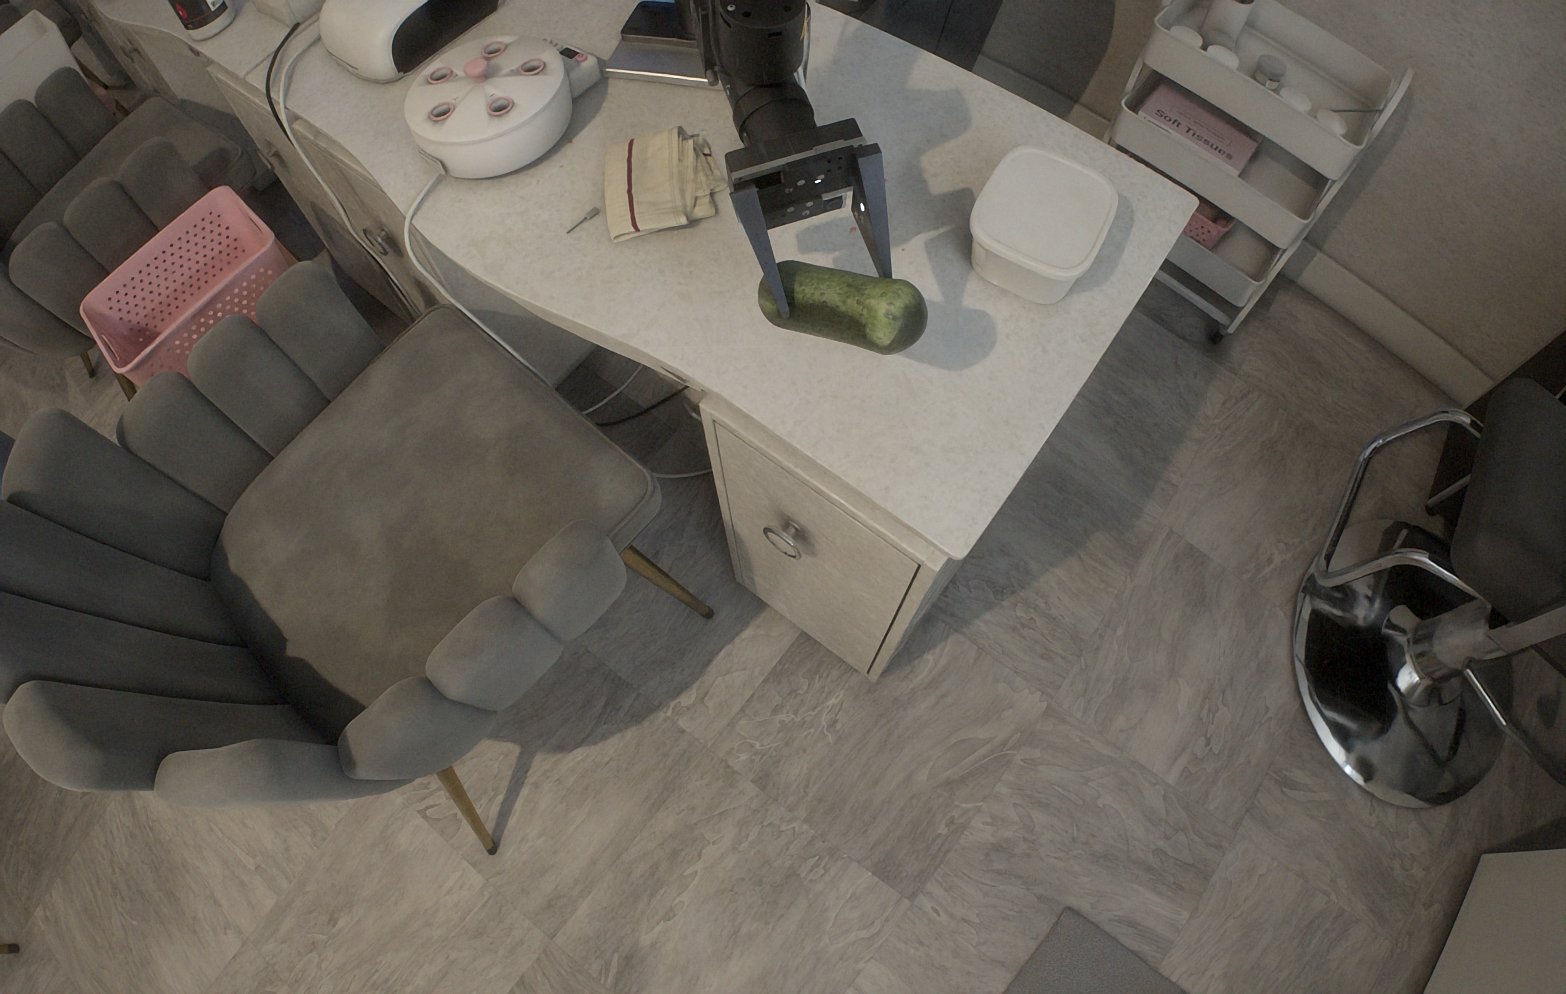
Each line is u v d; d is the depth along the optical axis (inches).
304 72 35.07
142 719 24.12
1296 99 44.42
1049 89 68.85
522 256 29.74
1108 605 55.25
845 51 34.31
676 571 56.31
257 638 35.73
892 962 46.54
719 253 29.64
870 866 48.88
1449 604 52.98
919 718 52.46
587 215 30.14
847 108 32.75
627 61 33.40
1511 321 52.67
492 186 31.22
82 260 40.38
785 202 23.00
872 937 47.16
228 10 36.96
